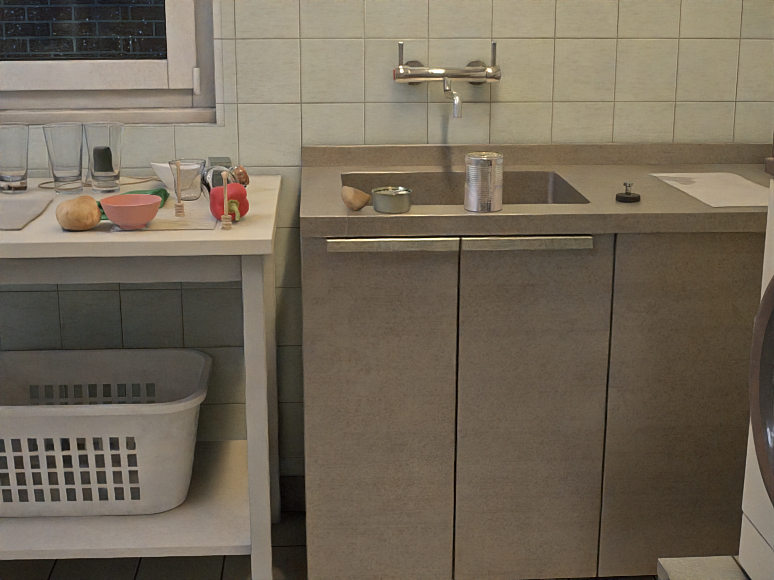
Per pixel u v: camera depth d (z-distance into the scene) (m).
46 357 2.811
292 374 3.022
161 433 2.518
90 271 2.250
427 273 2.373
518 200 2.837
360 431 2.452
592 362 2.443
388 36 2.816
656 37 2.854
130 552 2.449
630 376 2.456
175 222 2.344
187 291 2.949
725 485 2.535
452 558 2.542
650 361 2.450
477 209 2.344
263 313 2.282
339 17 2.798
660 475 2.519
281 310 2.976
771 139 2.937
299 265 2.949
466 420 2.460
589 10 2.828
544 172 2.823
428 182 2.812
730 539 2.570
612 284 2.415
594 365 2.445
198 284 2.946
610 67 2.867
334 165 2.871
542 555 2.552
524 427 2.472
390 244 2.326
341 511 2.497
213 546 2.457
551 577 2.567
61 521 2.560
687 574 2.180
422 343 2.411
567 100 2.881
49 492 2.556
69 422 2.491
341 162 2.870
